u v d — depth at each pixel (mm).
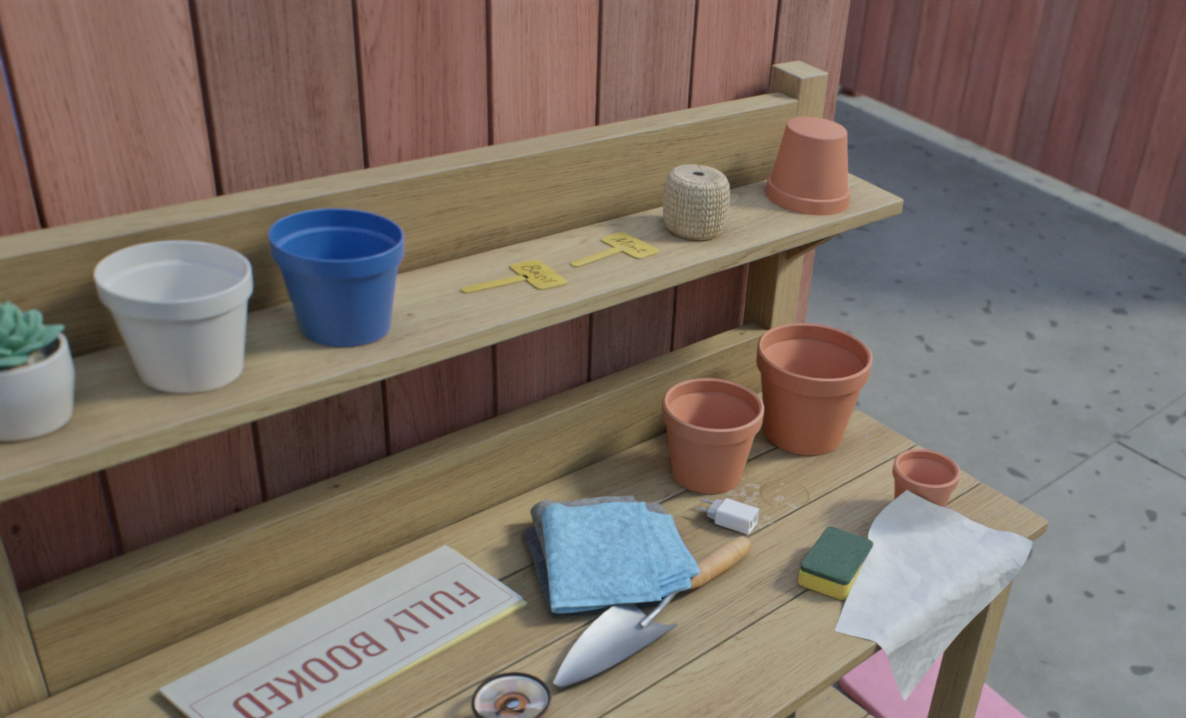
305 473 1391
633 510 1497
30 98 1008
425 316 1209
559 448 1588
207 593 1273
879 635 1468
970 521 1682
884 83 5488
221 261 1064
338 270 1079
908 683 1579
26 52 991
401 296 1232
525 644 1353
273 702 1214
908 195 4827
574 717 1280
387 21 1217
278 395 1066
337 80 1205
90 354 1060
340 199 1183
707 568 1465
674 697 1329
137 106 1075
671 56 1527
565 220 1416
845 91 5715
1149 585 3020
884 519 1627
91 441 967
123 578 1192
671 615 1433
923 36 5273
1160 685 2725
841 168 1580
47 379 936
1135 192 4927
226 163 1158
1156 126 4772
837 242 4344
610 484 1616
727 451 1591
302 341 1134
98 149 1066
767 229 1521
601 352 1678
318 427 1376
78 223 1040
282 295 1182
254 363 1092
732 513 1570
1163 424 3693
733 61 1616
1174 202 4839
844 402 1709
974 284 4264
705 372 1752
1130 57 4735
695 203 1426
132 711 1187
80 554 1226
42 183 1045
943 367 3738
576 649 1341
